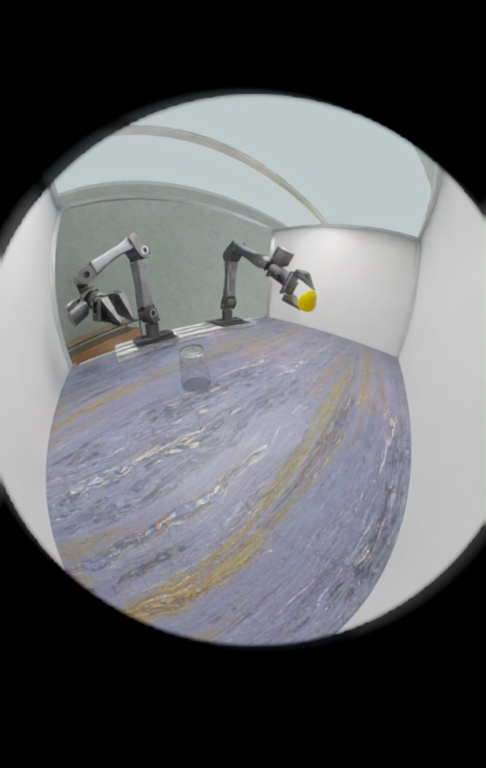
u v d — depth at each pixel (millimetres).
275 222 3673
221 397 366
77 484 110
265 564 93
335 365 554
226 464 221
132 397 330
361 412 332
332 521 137
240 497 176
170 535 111
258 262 566
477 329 75
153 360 510
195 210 2135
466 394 94
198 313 3412
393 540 78
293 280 513
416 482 134
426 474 120
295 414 329
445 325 199
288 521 145
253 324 980
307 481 197
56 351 291
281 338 787
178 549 97
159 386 382
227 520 144
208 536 121
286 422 308
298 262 947
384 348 766
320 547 106
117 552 57
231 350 614
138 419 274
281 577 75
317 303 980
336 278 824
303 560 94
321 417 321
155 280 2394
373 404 357
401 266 518
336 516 142
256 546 115
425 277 354
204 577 70
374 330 779
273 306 1233
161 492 162
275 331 897
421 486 115
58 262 805
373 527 111
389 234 473
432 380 234
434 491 79
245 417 315
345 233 649
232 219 2799
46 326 216
